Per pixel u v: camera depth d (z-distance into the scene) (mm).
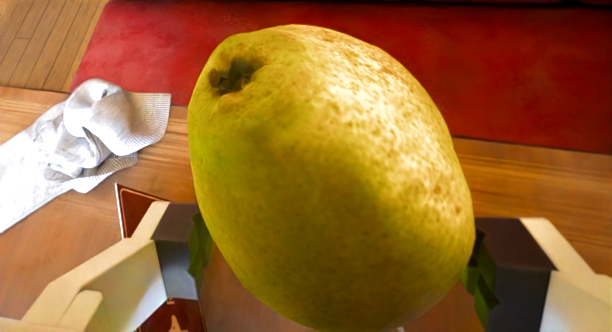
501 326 75
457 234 67
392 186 62
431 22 699
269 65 71
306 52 73
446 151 71
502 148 303
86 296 76
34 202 374
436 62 661
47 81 1459
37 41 1577
